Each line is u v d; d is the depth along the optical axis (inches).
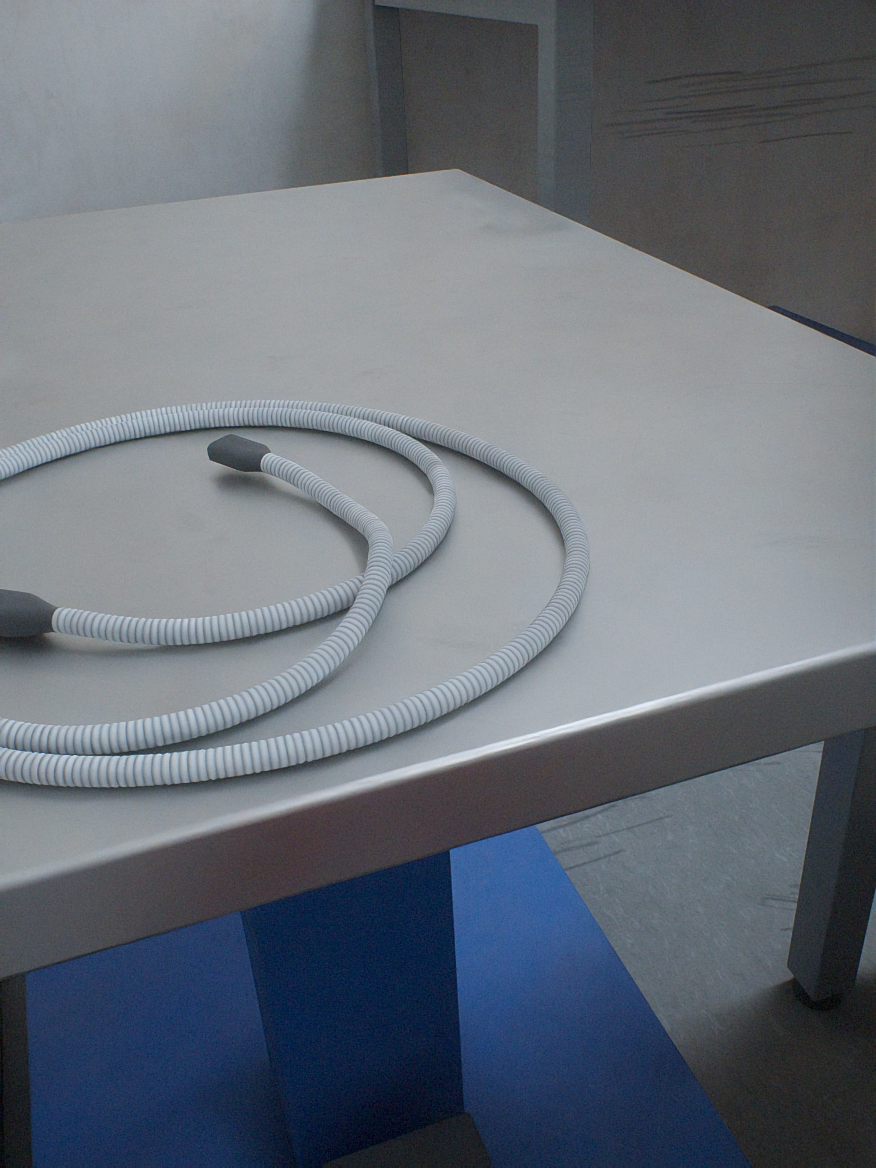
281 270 26.37
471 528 14.58
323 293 24.50
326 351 21.08
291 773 10.49
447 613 12.80
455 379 19.43
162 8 57.68
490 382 19.22
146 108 59.63
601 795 11.44
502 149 67.23
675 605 12.71
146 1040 34.83
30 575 14.07
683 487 15.32
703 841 49.30
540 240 27.65
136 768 10.25
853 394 17.93
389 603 13.06
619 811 51.22
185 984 36.63
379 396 18.90
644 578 13.26
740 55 69.51
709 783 52.57
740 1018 41.32
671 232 73.71
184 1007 35.84
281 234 29.58
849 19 70.84
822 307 80.69
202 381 19.97
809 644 11.91
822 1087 38.74
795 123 73.01
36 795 10.39
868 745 34.73
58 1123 32.51
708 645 11.98
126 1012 35.78
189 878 10.10
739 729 11.68
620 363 19.72
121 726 10.75
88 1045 34.78
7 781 10.59
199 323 23.03
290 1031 26.75
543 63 40.80
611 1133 31.41
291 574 13.76
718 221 74.50
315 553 14.20
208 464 16.79
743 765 53.56
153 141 60.51
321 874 10.63
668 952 44.12
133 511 15.52
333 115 63.02
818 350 19.80
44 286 26.17
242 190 63.27
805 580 13.04
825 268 79.18
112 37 57.53
